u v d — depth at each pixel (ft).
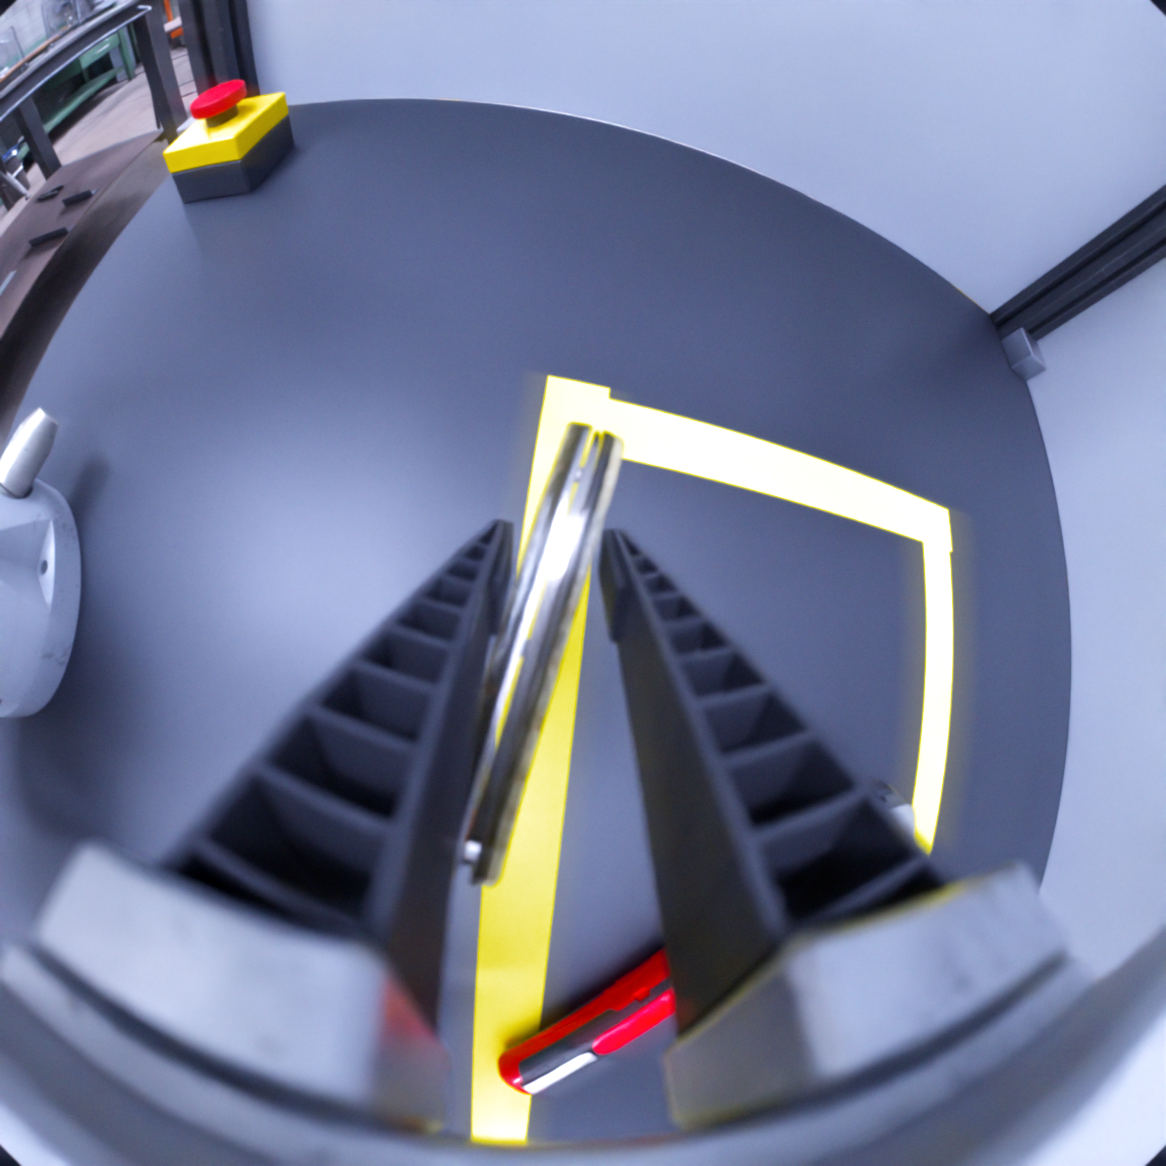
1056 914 0.699
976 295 1.146
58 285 2.396
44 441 0.387
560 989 0.553
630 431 0.731
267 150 0.634
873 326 0.945
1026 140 0.494
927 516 0.857
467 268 0.732
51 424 0.392
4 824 0.341
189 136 0.482
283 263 0.662
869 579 0.787
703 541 0.724
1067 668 0.945
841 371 0.875
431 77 0.757
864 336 0.925
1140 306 0.586
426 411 0.670
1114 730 0.739
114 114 2.770
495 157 0.809
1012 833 0.795
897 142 0.737
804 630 0.737
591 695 0.647
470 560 0.294
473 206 0.765
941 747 0.768
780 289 0.887
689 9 0.529
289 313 0.649
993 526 0.924
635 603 0.279
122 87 2.872
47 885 0.352
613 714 0.649
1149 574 0.692
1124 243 0.510
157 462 0.560
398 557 0.626
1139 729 0.650
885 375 0.913
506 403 0.698
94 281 0.554
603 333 0.759
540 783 0.611
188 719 0.515
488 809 0.299
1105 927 0.503
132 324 0.573
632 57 0.700
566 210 0.807
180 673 0.524
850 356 0.894
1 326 1.525
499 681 0.339
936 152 0.707
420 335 0.690
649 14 0.561
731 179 0.960
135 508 0.540
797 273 0.917
